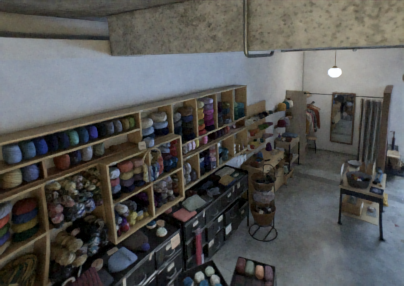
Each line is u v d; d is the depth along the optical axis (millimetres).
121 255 2293
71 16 1913
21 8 1576
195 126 3111
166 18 1583
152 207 2489
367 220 3825
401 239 3814
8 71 1727
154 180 2420
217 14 1371
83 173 2086
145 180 2333
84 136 2001
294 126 6113
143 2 1493
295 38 1162
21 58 1511
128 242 2436
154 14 1635
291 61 6183
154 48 1691
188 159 3276
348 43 1046
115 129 2242
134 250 2372
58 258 1929
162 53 1658
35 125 1882
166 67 2880
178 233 2648
